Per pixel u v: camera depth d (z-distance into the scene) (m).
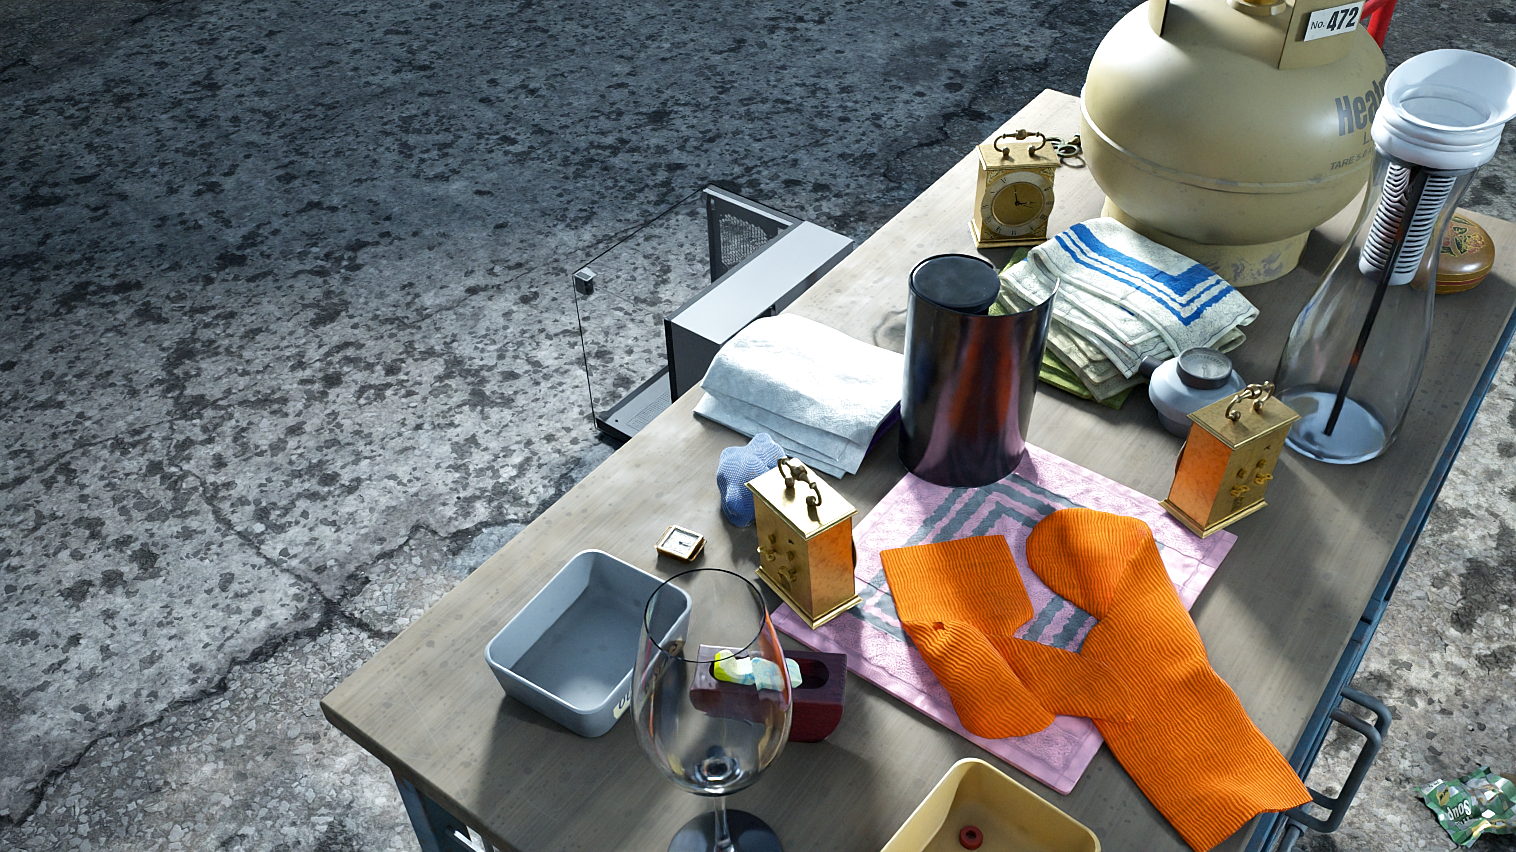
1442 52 0.850
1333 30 1.009
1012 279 1.108
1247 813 0.748
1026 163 1.155
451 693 0.840
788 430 1.009
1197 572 0.899
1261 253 1.138
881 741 0.805
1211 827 0.749
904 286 1.170
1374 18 1.708
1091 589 0.884
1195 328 1.062
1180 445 1.003
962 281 0.884
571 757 0.802
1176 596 0.862
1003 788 0.743
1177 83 1.046
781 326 1.094
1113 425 1.022
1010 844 0.746
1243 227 1.081
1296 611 0.876
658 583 0.857
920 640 0.838
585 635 0.869
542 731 0.817
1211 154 1.042
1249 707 0.818
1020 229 1.201
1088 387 1.040
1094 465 0.988
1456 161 0.812
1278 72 1.024
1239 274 1.150
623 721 0.821
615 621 0.878
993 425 0.924
